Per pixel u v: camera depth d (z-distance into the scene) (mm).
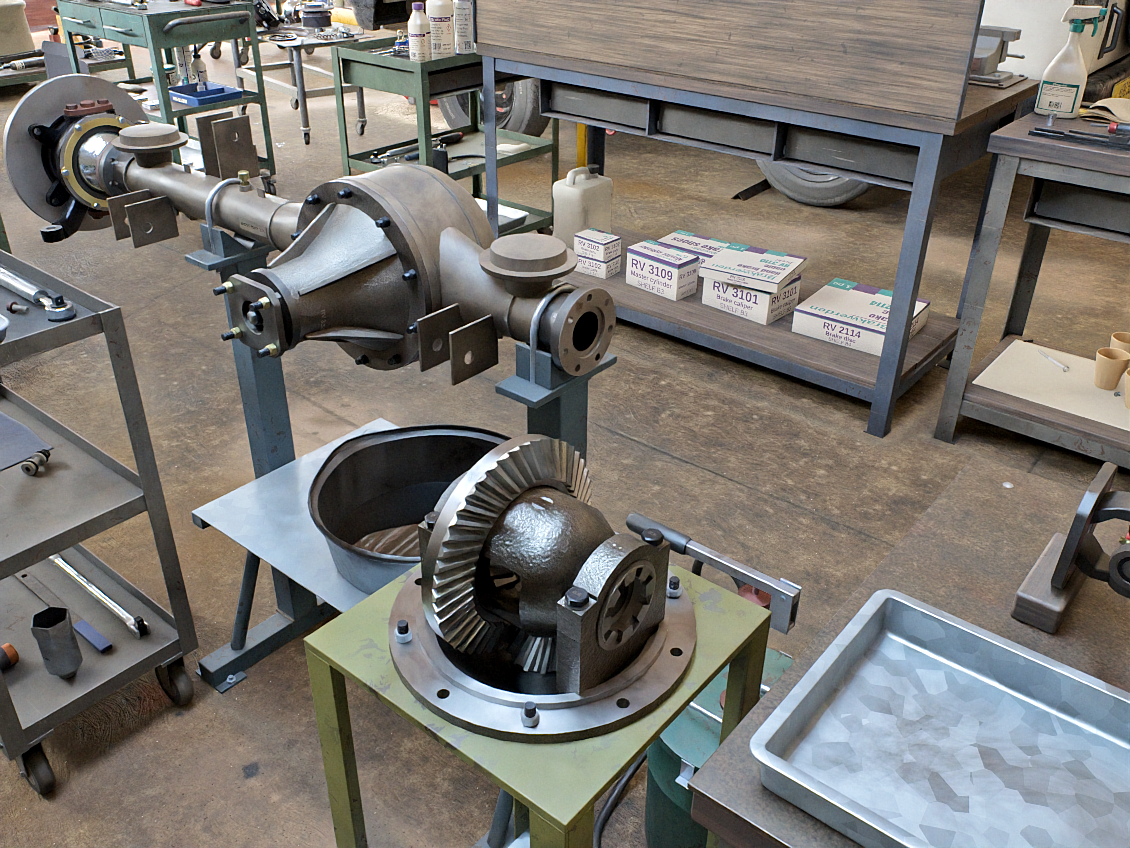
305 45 5251
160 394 2994
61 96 1849
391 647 846
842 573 2289
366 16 6032
